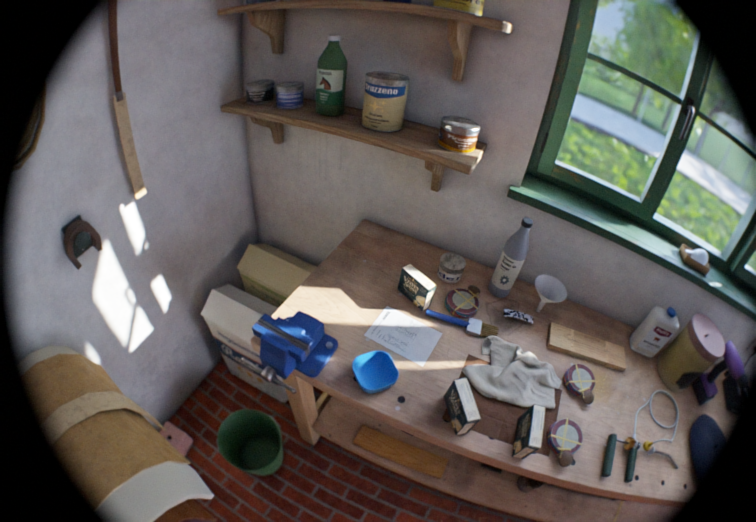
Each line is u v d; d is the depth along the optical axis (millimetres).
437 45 813
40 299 619
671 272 835
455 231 1156
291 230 1535
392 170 1126
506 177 962
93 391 595
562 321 1010
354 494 1276
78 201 695
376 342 896
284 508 1173
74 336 776
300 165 1287
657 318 828
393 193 1178
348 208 1308
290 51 1000
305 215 1436
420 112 961
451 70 843
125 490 414
